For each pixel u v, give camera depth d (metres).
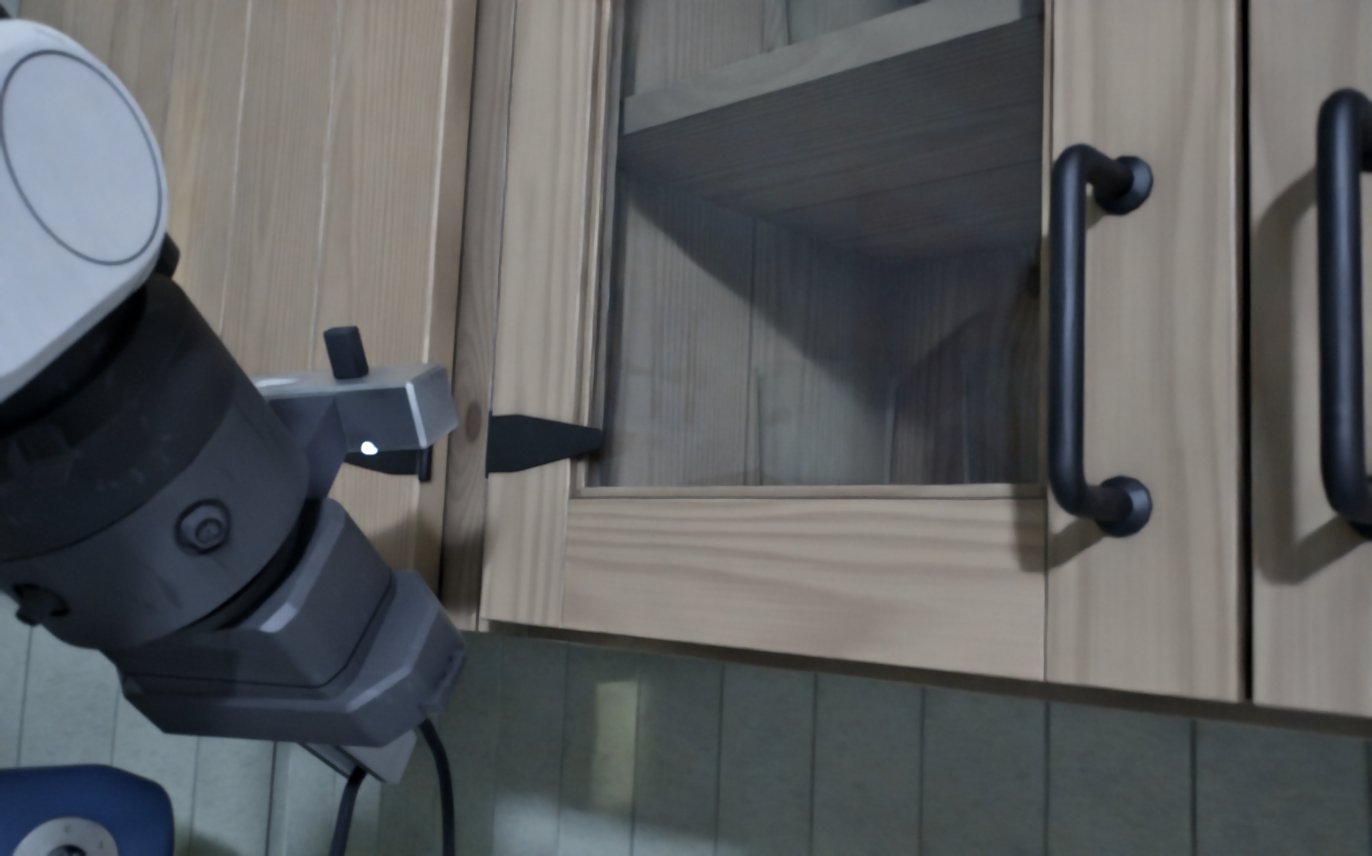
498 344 0.553
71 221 0.263
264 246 0.716
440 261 0.601
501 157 0.601
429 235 0.601
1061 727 0.709
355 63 0.668
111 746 1.176
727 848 0.867
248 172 0.740
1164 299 0.346
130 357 0.303
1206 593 0.329
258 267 0.718
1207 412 0.334
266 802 1.290
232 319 0.734
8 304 0.242
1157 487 0.341
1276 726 0.332
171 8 0.847
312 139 0.691
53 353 0.257
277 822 1.281
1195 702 0.348
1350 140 0.281
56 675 1.141
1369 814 0.599
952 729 0.757
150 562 0.317
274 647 0.353
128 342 0.306
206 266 0.766
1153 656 0.337
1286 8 0.332
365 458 0.615
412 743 0.458
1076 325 0.322
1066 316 0.322
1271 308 0.326
